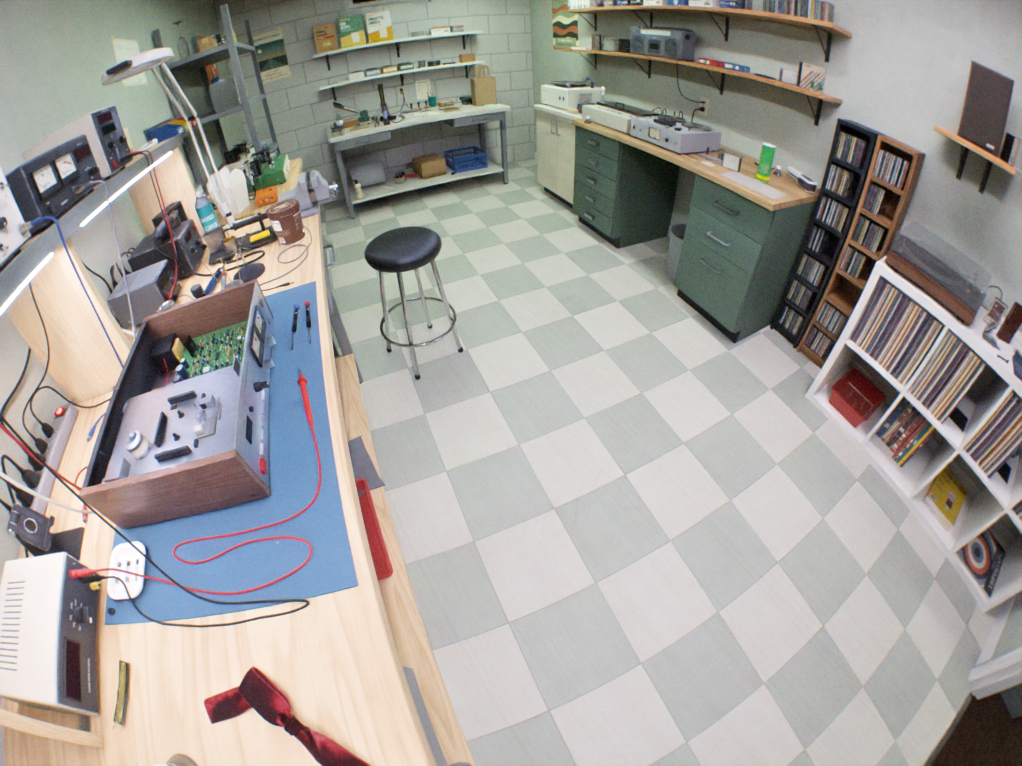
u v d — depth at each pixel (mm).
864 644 648
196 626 322
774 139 1641
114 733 186
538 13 3193
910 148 882
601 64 2732
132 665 265
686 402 1595
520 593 1091
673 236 2157
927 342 871
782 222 1398
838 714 511
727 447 1390
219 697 260
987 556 555
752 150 1808
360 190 3313
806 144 1466
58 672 180
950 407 782
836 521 1029
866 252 1211
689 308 2083
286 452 524
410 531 1288
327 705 274
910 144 931
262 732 240
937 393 856
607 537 1202
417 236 1630
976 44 430
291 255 1004
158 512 408
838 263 1372
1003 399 539
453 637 995
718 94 1871
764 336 1844
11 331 484
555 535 1233
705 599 969
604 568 1119
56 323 516
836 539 977
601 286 2307
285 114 3174
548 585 1102
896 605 688
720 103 1886
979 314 728
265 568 390
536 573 1138
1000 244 631
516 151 4225
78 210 484
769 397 1540
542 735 737
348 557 405
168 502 404
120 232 1008
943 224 888
